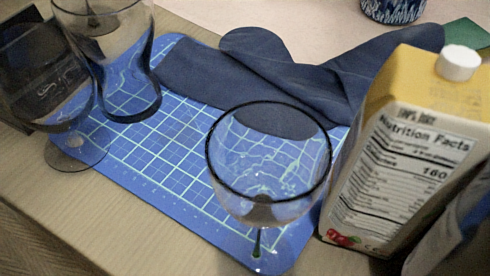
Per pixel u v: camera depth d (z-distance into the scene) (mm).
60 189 418
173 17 592
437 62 253
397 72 250
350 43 566
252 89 501
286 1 621
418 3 565
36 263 1107
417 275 287
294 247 382
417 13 580
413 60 256
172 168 432
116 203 409
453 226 242
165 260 375
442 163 255
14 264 1104
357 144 280
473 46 529
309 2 621
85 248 381
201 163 436
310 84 506
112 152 442
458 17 605
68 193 415
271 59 523
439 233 260
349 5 618
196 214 400
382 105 248
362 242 357
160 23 583
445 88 245
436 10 614
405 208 299
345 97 498
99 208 406
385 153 261
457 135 239
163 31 573
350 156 292
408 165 264
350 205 317
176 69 514
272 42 558
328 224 358
